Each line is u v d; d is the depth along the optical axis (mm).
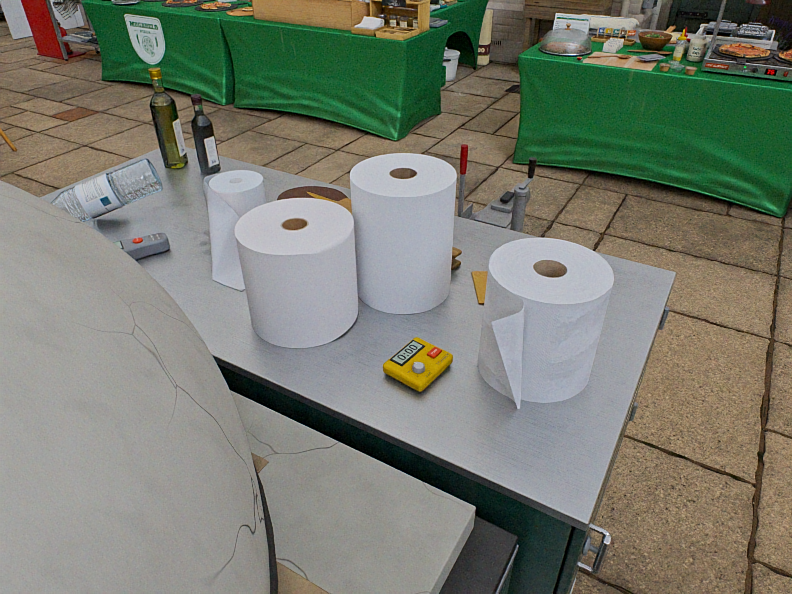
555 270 948
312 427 1036
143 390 519
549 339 883
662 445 2152
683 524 1888
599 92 3735
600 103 3768
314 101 4876
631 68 3587
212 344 1086
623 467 2072
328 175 4128
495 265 930
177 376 580
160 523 460
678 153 3679
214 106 5403
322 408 966
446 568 750
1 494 374
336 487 831
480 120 5041
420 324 1130
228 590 521
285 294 1005
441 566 735
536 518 848
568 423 923
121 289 608
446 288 1184
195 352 661
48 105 5460
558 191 3893
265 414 945
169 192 1616
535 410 946
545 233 3443
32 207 647
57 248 584
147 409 508
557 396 954
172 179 1686
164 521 464
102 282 589
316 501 813
